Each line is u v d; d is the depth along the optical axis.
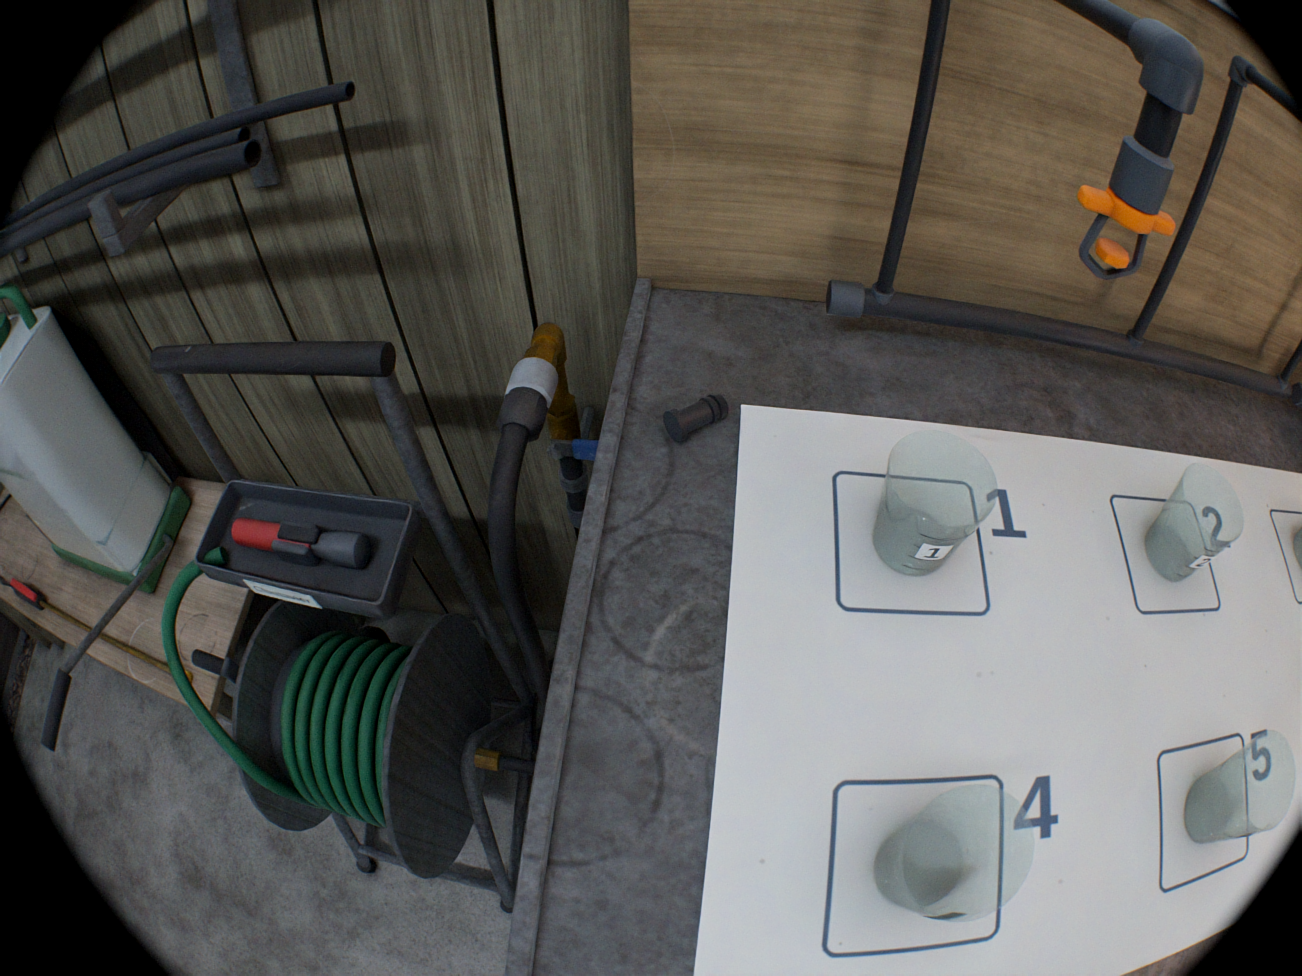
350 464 0.843
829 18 0.344
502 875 0.819
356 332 0.642
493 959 0.821
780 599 0.374
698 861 0.287
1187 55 0.094
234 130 0.339
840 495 0.417
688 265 0.525
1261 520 0.398
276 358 0.463
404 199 0.509
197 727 1.017
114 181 0.349
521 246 0.555
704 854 0.290
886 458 0.435
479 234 0.538
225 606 0.780
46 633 0.996
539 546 0.956
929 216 0.457
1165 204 0.390
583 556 0.381
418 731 0.637
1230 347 0.482
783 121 0.413
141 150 0.378
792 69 0.379
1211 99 0.299
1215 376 0.455
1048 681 0.335
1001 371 0.497
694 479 0.430
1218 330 0.471
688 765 0.319
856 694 0.338
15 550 0.792
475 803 0.732
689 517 0.412
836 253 0.498
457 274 0.576
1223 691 0.313
